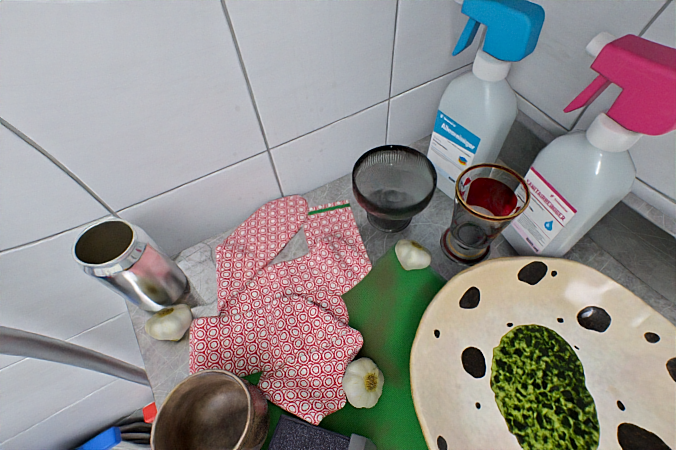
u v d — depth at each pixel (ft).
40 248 1.388
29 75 1.022
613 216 1.531
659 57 0.973
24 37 0.976
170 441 1.076
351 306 1.504
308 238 1.679
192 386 1.125
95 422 2.625
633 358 1.310
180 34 1.098
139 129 1.237
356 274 1.560
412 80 1.776
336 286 1.537
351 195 1.821
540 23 1.130
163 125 1.270
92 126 1.160
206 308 1.510
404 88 1.787
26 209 1.261
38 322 1.658
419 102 1.928
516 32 1.145
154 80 1.151
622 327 1.342
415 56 1.671
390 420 1.284
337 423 1.280
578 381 1.288
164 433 1.055
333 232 1.695
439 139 1.600
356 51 1.475
